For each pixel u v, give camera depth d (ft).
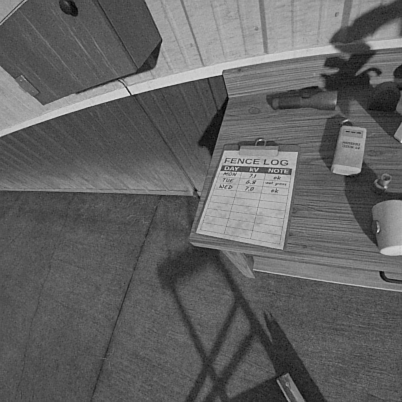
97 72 1.778
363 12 1.405
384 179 1.252
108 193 6.739
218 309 3.945
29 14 1.334
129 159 4.561
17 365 4.823
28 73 1.896
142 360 3.934
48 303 5.446
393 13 1.346
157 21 1.866
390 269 1.149
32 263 6.497
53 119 3.726
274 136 1.859
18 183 8.492
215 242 1.566
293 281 3.732
